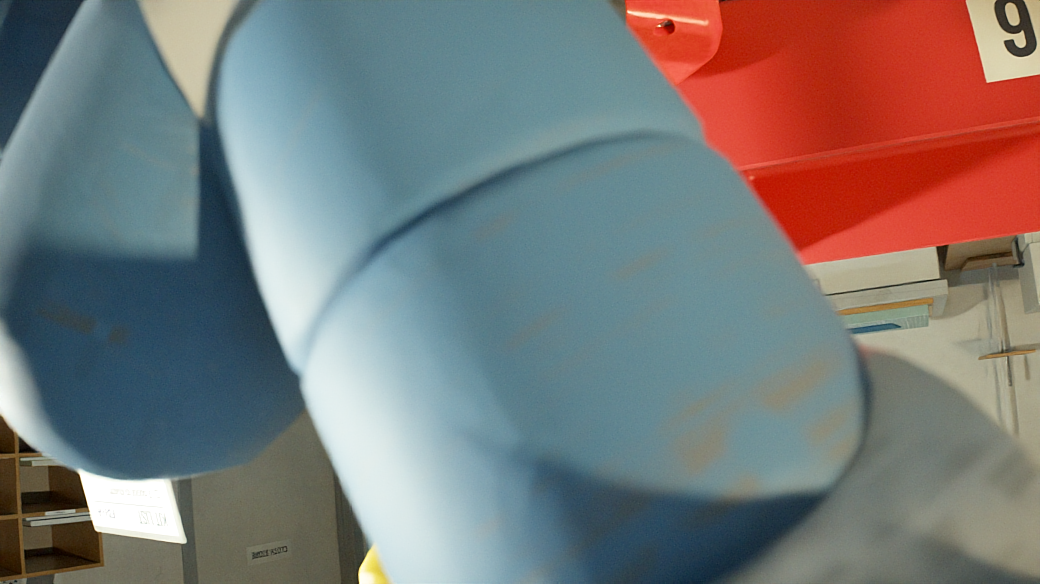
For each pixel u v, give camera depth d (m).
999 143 0.343
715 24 0.173
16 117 0.050
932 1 0.193
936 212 0.354
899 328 1.802
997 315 1.847
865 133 0.198
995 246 1.626
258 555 3.079
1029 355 1.841
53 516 1.942
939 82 0.190
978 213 0.345
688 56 0.186
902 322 1.619
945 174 0.354
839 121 0.202
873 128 0.197
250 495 3.105
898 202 0.363
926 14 0.193
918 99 0.193
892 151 0.365
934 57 0.191
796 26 0.209
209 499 2.912
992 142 0.344
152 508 0.630
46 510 1.951
